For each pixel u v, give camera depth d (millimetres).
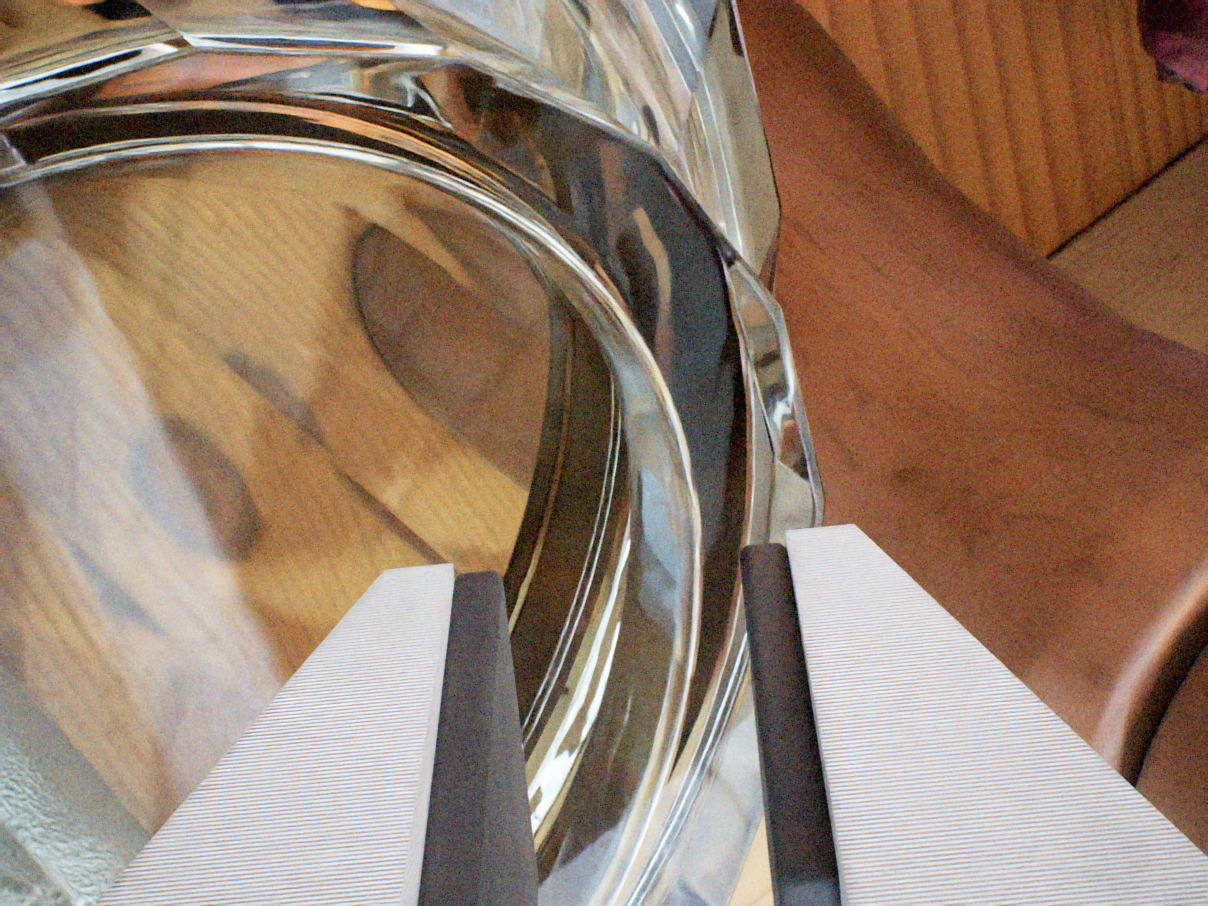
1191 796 280
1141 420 299
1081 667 290
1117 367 307
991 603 299
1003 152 418
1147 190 436
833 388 318
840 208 329
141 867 112
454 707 127
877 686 121
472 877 113
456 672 131
